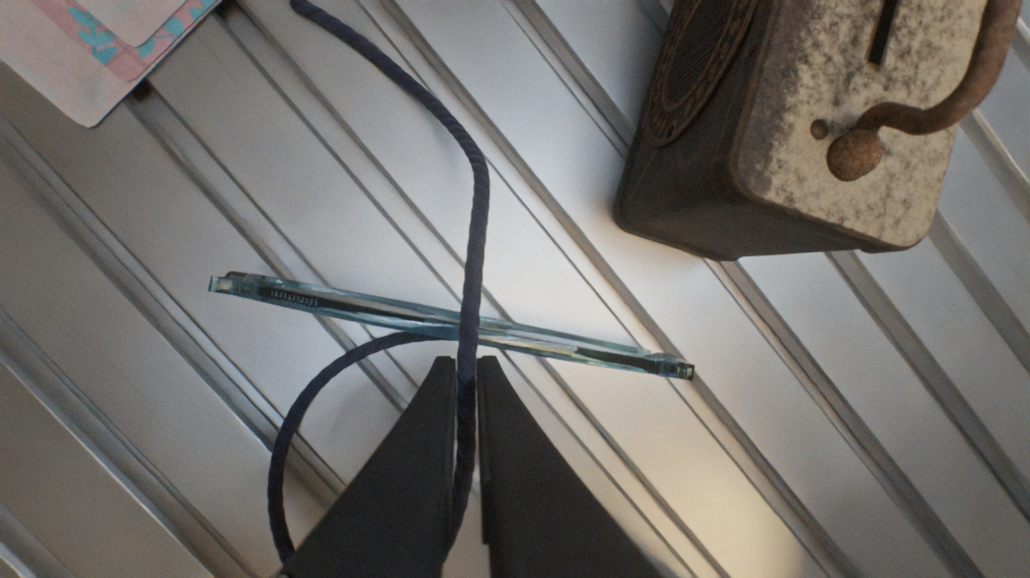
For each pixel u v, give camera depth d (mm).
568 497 72
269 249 176
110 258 166
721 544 189
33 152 167
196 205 163
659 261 184
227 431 165
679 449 186
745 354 189
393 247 171
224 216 164
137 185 161
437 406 96
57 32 155
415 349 173
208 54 163
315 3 167
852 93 106
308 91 179
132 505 161
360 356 166
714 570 201
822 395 207
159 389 162
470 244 117
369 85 170
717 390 188
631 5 182
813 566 194
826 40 105
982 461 218
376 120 170
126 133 160
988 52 79
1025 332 207
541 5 178
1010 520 206
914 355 207
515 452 82
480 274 115
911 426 199
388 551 61
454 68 174
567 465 80
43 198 159
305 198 167
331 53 168
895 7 108
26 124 156
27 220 156
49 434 158
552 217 191
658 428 185
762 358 190
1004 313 207
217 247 164
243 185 165
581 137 180
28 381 157
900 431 198
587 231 181
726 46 121
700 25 145
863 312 196
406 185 172
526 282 178
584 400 181
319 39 168
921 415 200
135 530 161
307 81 168
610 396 182
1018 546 206
